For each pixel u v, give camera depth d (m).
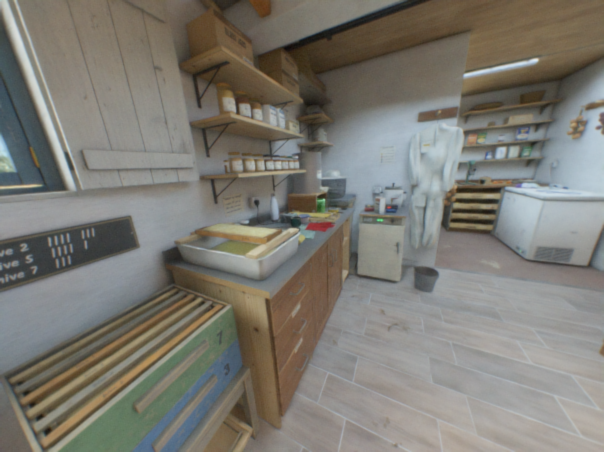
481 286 2.073
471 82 2.964
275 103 1.654
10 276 0.624
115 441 0.482
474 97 3.512
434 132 1.999
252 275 0.823
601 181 2.304
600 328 1.499
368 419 1.035
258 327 0.861
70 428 0.438
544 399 1.080
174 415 0.614
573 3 1.526
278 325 0.873
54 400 0.494
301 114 2.339
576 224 2.238
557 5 1.538
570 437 0.929
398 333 1.552
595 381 1.153
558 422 0.984
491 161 3.640
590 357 1.289
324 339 1.534
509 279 2.167
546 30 1.836
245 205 1.589
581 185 2.550
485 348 1.390
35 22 0.604
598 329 1.491
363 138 2.395
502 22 1.696
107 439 0.467
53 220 0.700
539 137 3.298
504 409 1.047
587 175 2.481
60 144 0.700
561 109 2.980
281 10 1.052
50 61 0.635
